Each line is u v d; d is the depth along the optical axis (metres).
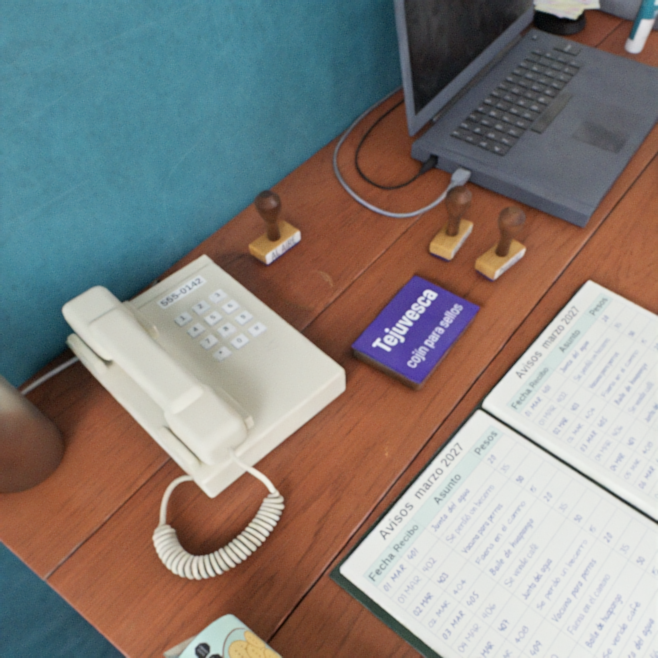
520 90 0.638
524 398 0.440
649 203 0.573
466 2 0.569
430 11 0.527
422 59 0.546
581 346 0.465
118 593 0.378
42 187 0.388
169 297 0.465
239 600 0.376
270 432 0.407
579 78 0.653
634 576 0.375
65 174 0.397
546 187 0.559
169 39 0.405
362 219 0.560
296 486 0.418
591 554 0.382
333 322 0.495
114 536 0.398
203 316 0.455
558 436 0.423
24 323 0.436
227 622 0.326
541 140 0.596
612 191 0.582
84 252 0.445
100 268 0.466
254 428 0.404
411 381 0.450
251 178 0.555
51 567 0.387
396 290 0.514
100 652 0.865
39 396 0.455
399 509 0.398
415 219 0.561
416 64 0.541
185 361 0.433
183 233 0.521
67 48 0.353
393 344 0.461
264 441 0.409
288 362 0.433
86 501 0.411
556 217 0.563
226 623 0.325
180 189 0.489
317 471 0.424
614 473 0.408
